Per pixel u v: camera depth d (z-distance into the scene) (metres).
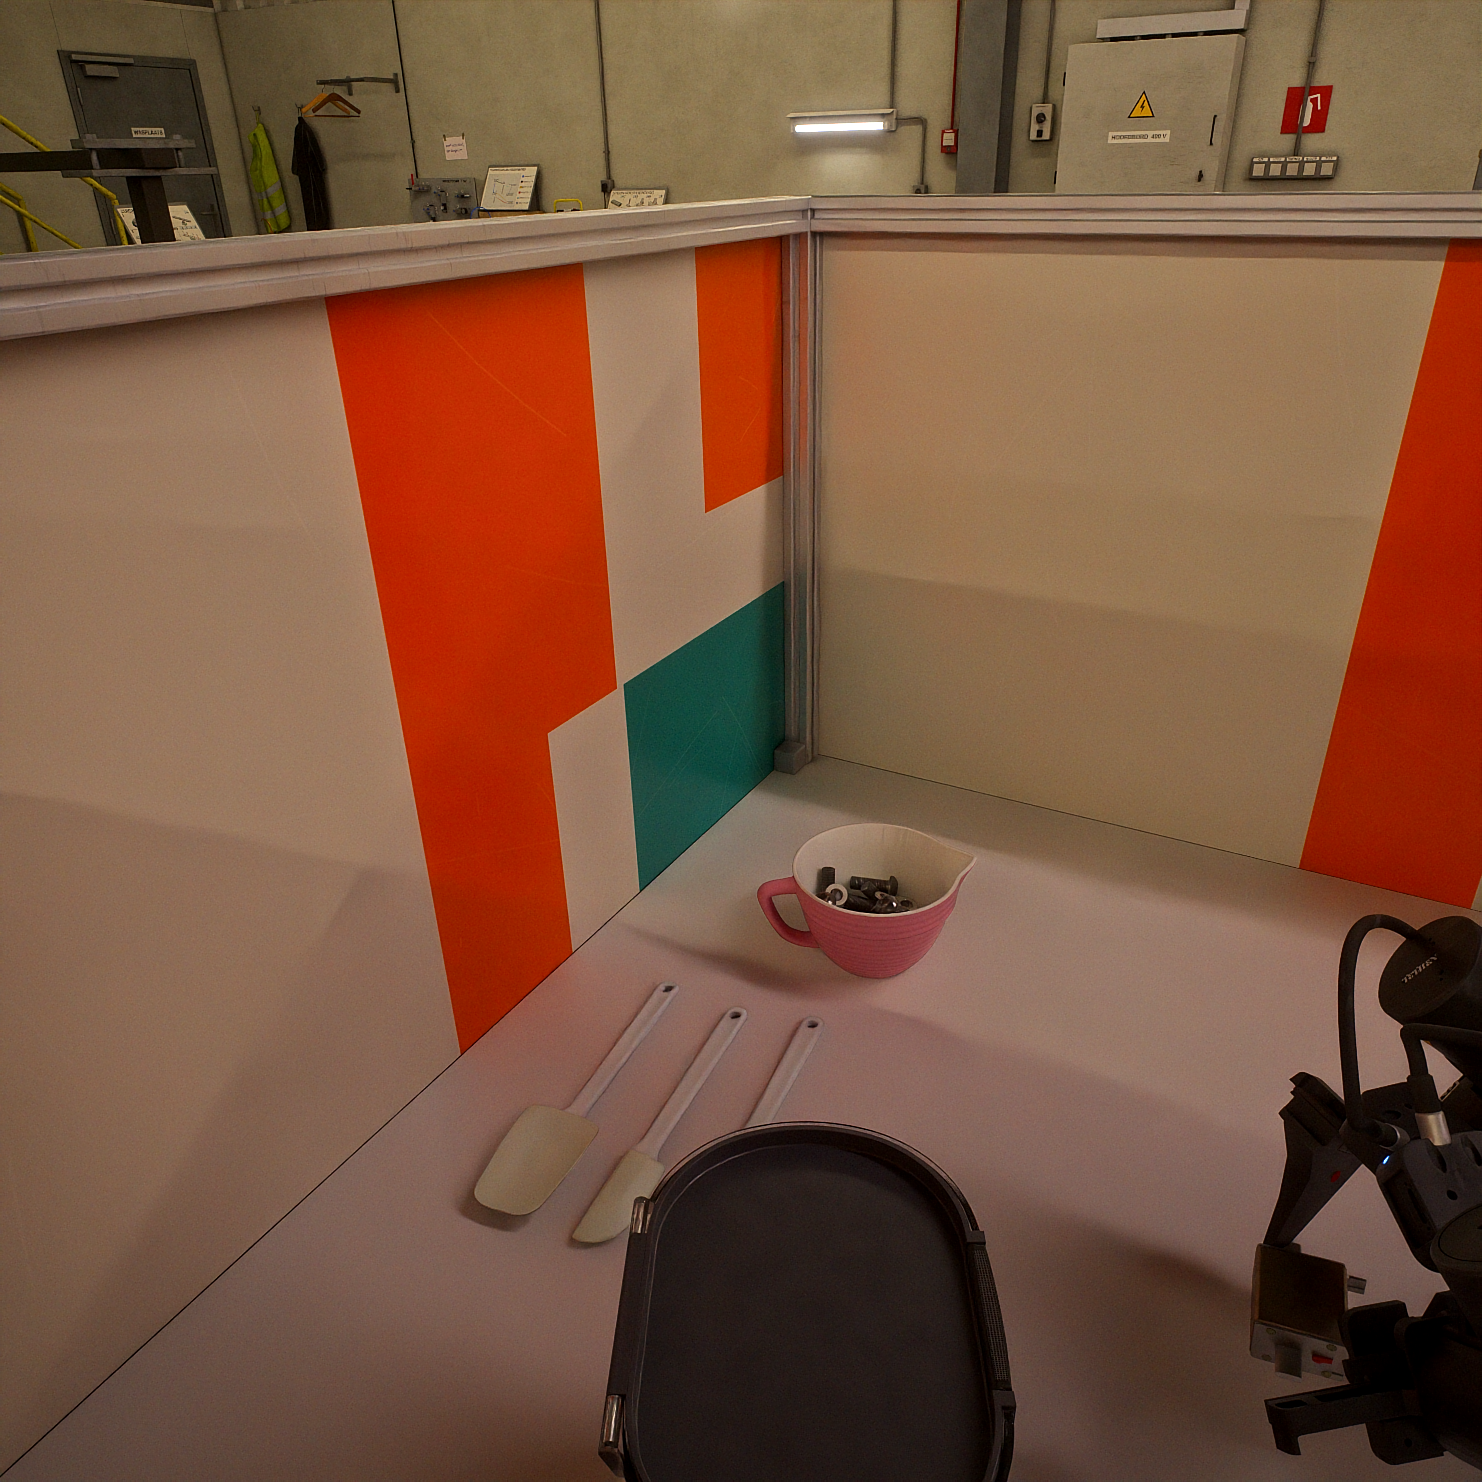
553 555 0.853
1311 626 0.991
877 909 0.940
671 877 1.093
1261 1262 0.615
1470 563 0.911
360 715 0.715
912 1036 0.889
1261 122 5.619
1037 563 1.089
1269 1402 0.478
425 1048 0.840
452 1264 0.712
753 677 1.189
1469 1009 0.534
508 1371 0.648
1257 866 1.090
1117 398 0.992
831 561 1.200
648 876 1.081
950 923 1.018
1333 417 0.917
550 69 7.335
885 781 1.253
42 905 0.557
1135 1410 0.621
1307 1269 0.608
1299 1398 0.477
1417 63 5.240
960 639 1.163
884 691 1.234
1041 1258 0.708
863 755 1.283
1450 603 0.930
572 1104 0.818
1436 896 1.033
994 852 1.121
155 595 0.576
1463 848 1.004
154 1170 0.649
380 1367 0.652
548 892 0.939
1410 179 5.427
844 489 1.158
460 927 0.847
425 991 0.827
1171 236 0.921
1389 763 1.005
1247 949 0.977
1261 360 0.925
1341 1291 0.595
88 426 0.528
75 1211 0.609
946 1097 0.830
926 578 1.154
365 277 0.613
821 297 1.083
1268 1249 0.621
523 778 0.877
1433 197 0.804
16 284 0.462
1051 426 1.030
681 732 1.079
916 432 1.095
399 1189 0.765
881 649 1.214
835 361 1.106
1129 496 1.021
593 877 0.995
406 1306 0.687
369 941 0.765
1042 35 5.921
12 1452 0.606
